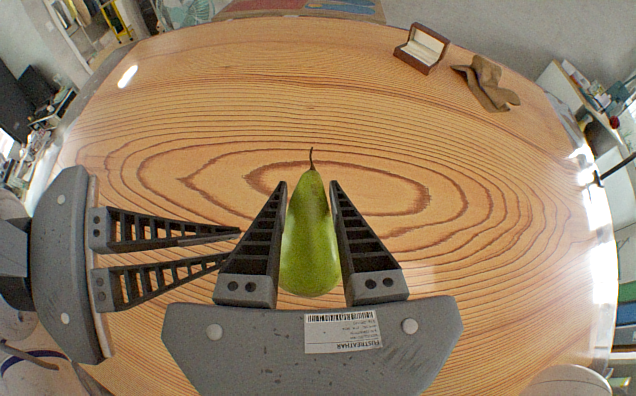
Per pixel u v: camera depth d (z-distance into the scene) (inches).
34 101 35.08
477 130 12.83
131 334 7.05
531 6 17.45
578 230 10.05
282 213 4.82
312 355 2.01
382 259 3.75
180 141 11.53
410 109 13.03
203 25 18.17
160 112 12.54
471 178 11.25
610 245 9.39
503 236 9.90
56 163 10.79
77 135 12.02
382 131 12.15
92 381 4.87
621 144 18.01
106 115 12.76
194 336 2.02
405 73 14.63
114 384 5.34
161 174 10.64
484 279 8.98
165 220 3.97
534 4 16.63
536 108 15.40
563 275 8.70
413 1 27.61
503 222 10.23
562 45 20.08
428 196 10.68
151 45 17.28
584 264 8.84
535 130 13.83
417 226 10.05
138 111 12.69
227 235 4.74
